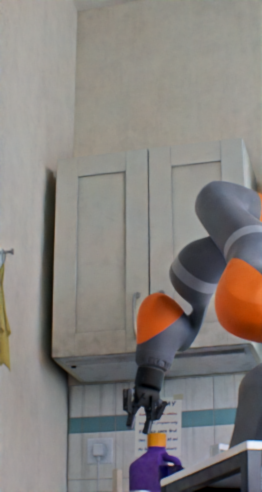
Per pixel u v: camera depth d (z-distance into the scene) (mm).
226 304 2212
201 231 3109
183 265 2669
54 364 3232
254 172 3473
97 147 3660
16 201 3037
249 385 2153
